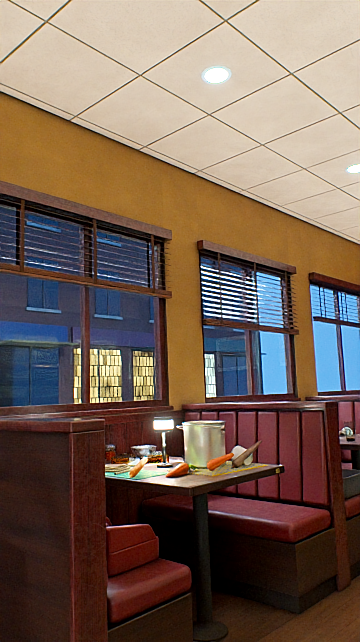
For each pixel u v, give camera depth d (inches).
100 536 70.47
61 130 131.72
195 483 89.10
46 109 128.08
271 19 99.80
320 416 122.08
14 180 119.92
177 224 160.24
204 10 96.79
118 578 77.71
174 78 117.39
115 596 71.75
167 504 129.24
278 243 203.16
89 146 137.92
